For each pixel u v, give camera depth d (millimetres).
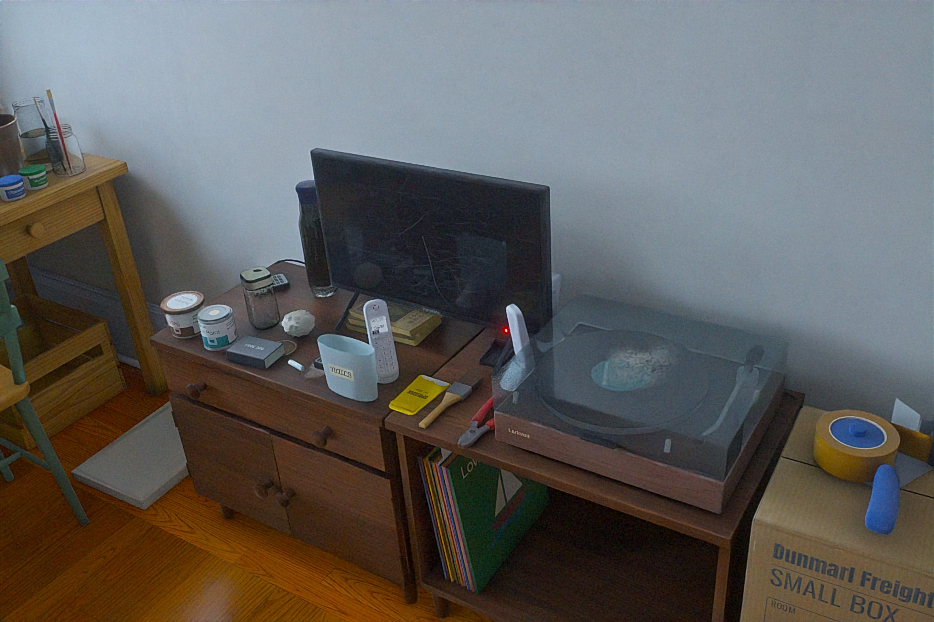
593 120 1661
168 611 2022
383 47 1847
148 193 2521
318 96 2006
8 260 2281
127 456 2479
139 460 2459
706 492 1365
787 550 1279
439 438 1606
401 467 1744
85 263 2878
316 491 1911
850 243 1505
